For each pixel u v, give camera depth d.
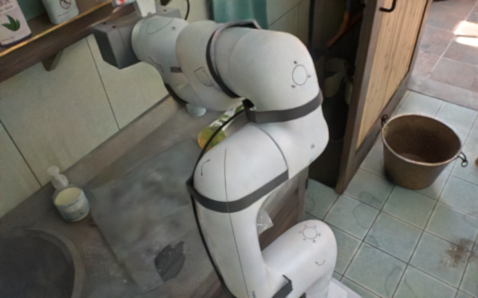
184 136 1.183
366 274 1.640
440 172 1.836
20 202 0.942
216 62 0.449
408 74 2.331
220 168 0.399
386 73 1.838
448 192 1.921
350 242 1.753
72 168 1.013
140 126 1.155
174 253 0.897
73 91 0.947
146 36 0.571
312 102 0.423
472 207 1.849
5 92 0.816
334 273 1.652
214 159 0.407
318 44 2.033
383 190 1.953
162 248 0.909
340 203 1.911
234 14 1.283
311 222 0.577
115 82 1.041
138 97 1.130
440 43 2.902
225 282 0.508
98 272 0.874
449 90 2.489
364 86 1.519
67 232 0.956
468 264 1.646
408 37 1.979
